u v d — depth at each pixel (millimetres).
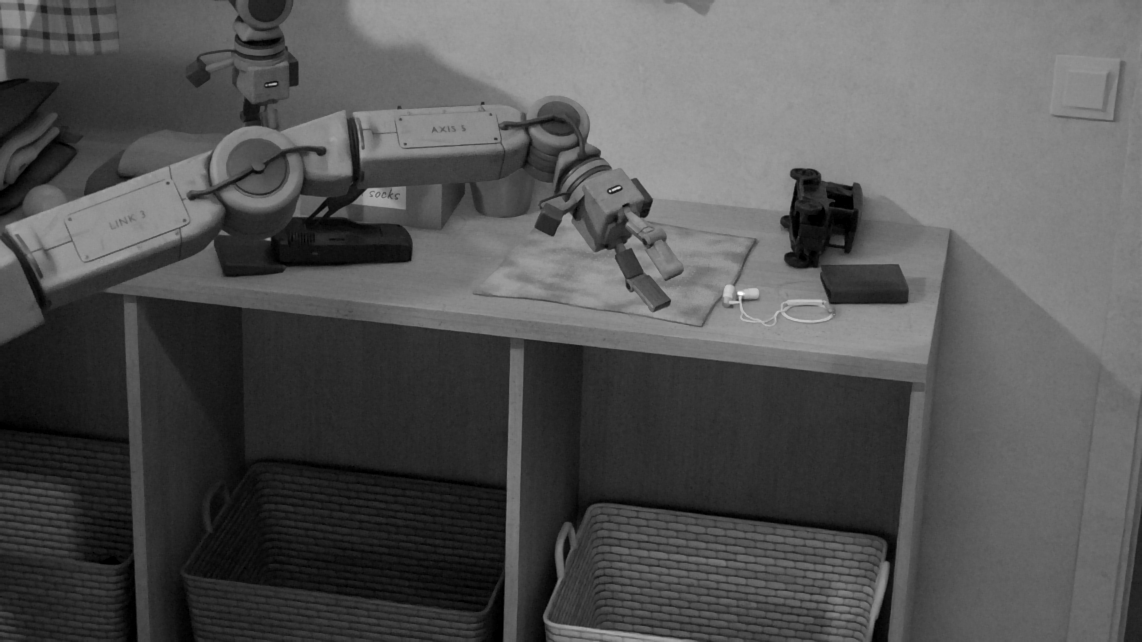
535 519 3486
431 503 3826
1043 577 3744
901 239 3517
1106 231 3522
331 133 2754
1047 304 3580
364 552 3871
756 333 3214
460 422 3822
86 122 3762
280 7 3174
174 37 3682
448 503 3821
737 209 3600
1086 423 3638
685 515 3753
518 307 3264
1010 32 3441
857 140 3541
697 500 3795
